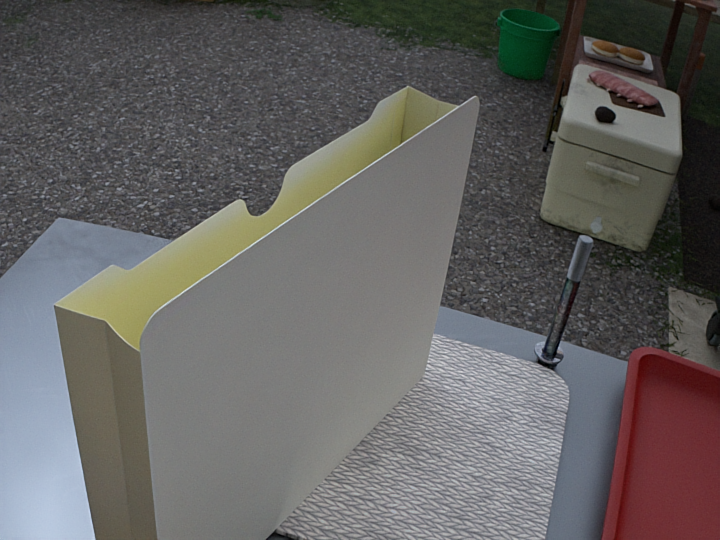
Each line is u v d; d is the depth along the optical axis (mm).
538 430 627
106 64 3099
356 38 3296
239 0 3591
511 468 603
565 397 649
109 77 3015
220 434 432
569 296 620
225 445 443
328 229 408
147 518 434
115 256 767
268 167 2563
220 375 401
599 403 654
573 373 675
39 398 653
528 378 662
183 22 3395
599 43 2755
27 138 2709
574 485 601
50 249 776
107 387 384
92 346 368
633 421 632
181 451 409
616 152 2125
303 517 575
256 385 436
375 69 3082
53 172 2556
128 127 2741
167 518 434
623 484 570
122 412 387
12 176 2548
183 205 2420
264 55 3148
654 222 2237
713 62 3484
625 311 2152
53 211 2409
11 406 648
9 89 2976
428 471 601
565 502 591
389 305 526
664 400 654
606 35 3554
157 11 3495
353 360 524
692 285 2246
